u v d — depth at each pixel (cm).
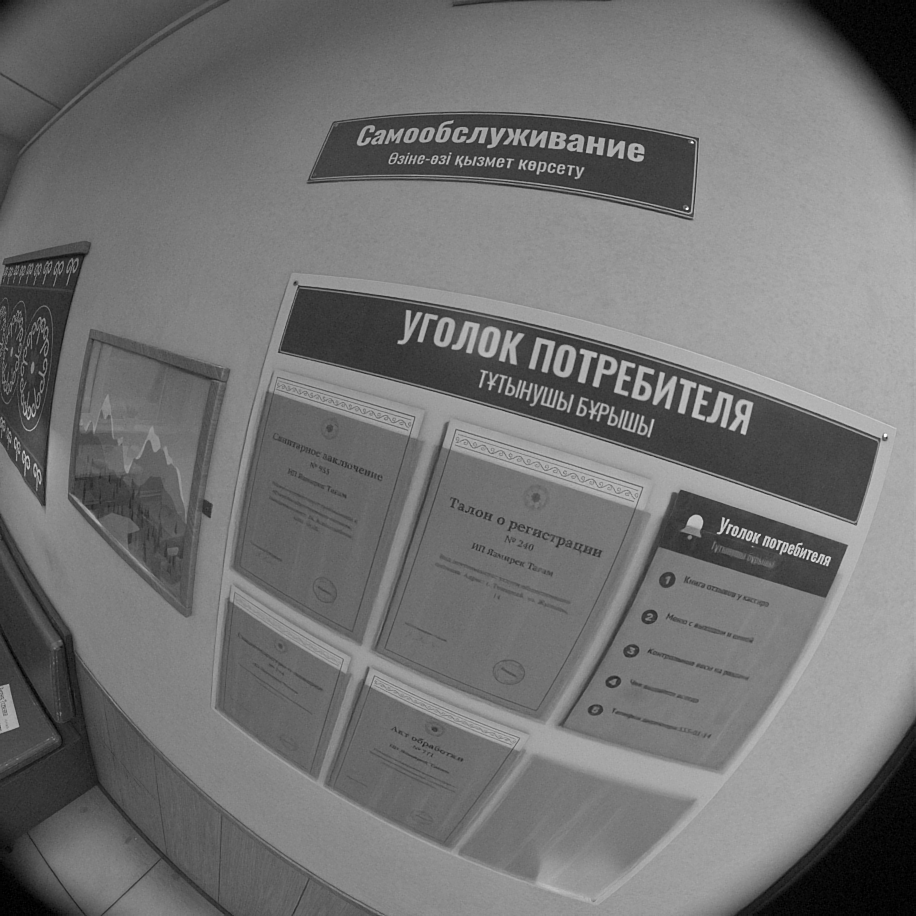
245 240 46.9
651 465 28.9
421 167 36.9
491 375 34.2
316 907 44.2
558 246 32.2
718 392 26.5
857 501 20.8
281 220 44.5
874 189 18.5
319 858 43.6
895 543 19.0
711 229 26.4
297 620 42.4
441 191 36.4
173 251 53.7
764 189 23.8
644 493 28.7
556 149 31.4
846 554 21.0
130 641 60.1
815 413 22.7
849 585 20.9
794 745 21.2
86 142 81.4
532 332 32.8
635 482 29.0
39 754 61.2
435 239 36.7
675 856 24.2
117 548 57.5
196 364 47.9
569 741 30.3
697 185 26.5
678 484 27.9
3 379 97.4
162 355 51.3
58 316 73.5
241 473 45.4
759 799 21.6
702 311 27.3
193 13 60.8
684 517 27.2
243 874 52.2
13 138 127.4
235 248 47.6
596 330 30.7
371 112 39.9
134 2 58.5
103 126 76.7
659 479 28.6
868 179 18.7
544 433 32.5
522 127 32.6
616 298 30.3
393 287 37.9
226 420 47.1
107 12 60.2
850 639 20.2
